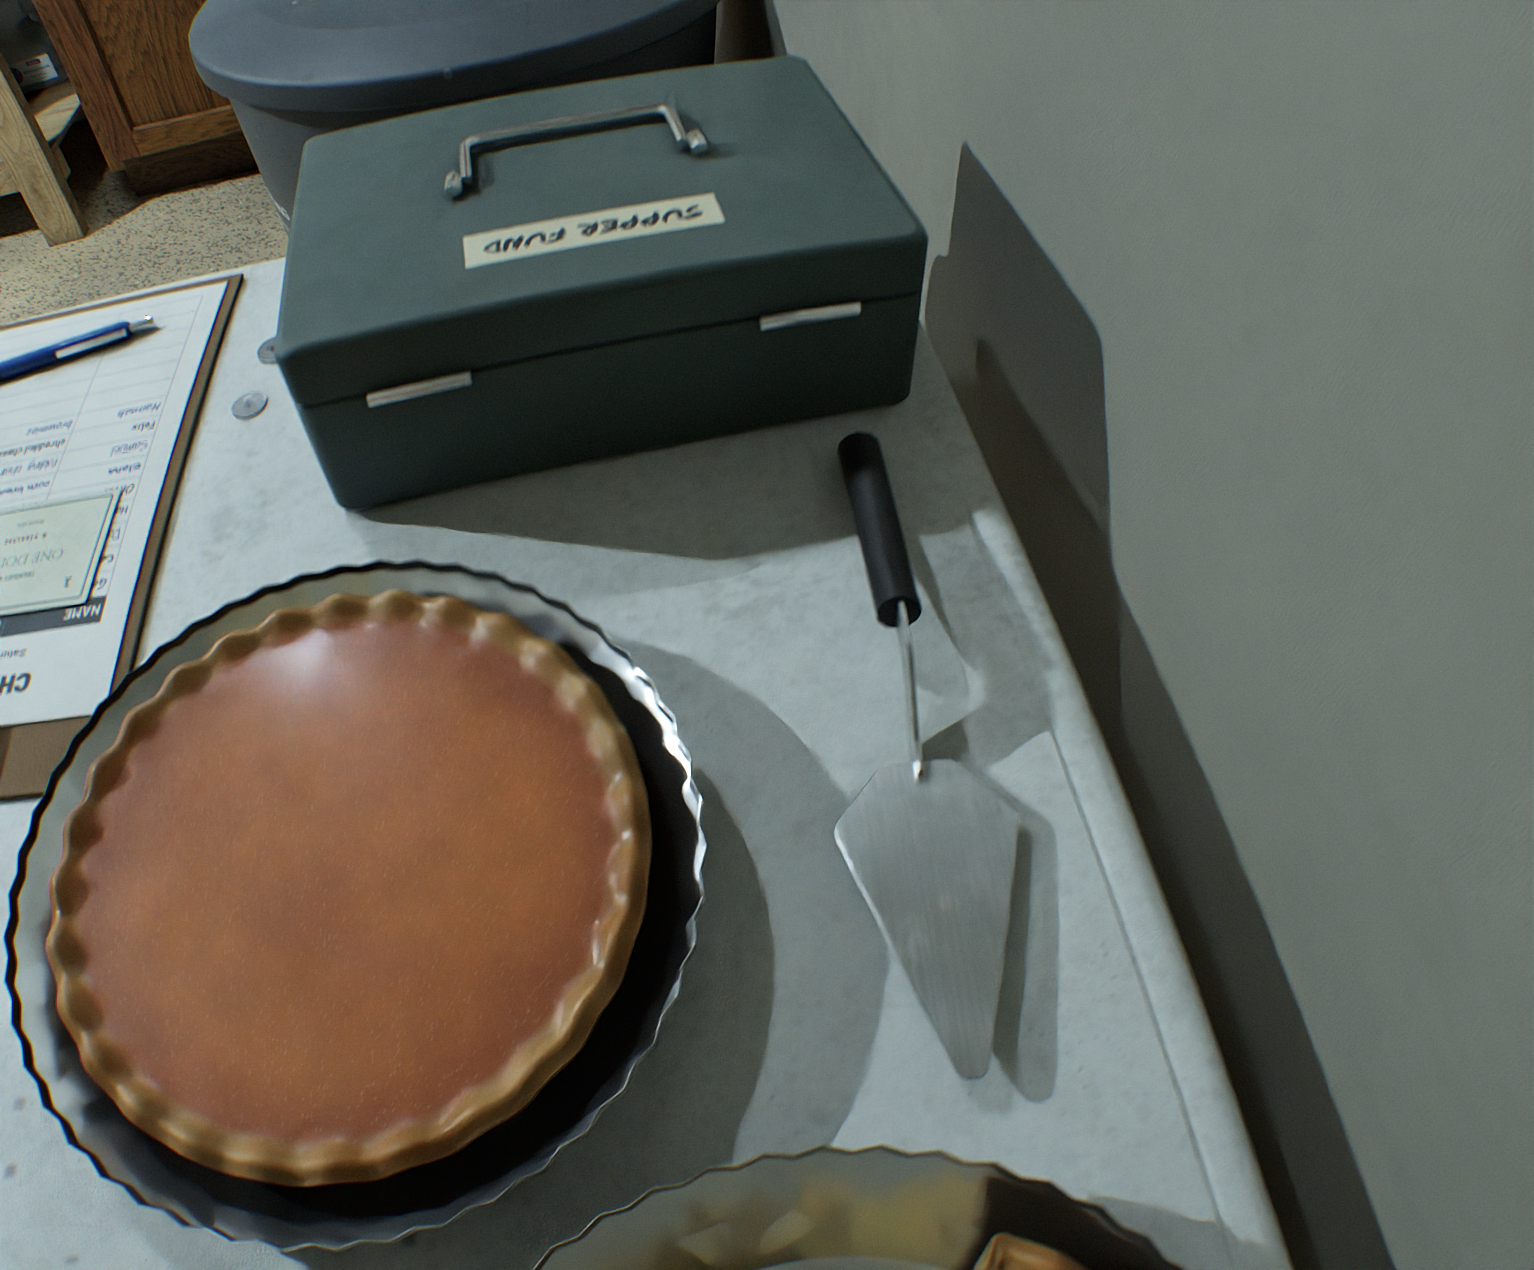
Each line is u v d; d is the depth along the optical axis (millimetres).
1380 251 238
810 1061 297
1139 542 411
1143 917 321
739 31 1124
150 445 448
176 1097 257
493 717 331
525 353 381
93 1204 263
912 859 326
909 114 595
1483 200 199
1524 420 201
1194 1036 297
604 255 379
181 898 292
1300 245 271
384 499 419
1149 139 339
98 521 419
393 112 816
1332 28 232
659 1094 291
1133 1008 303
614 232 387
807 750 358
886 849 328
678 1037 301
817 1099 290
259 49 811
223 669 342
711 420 433
